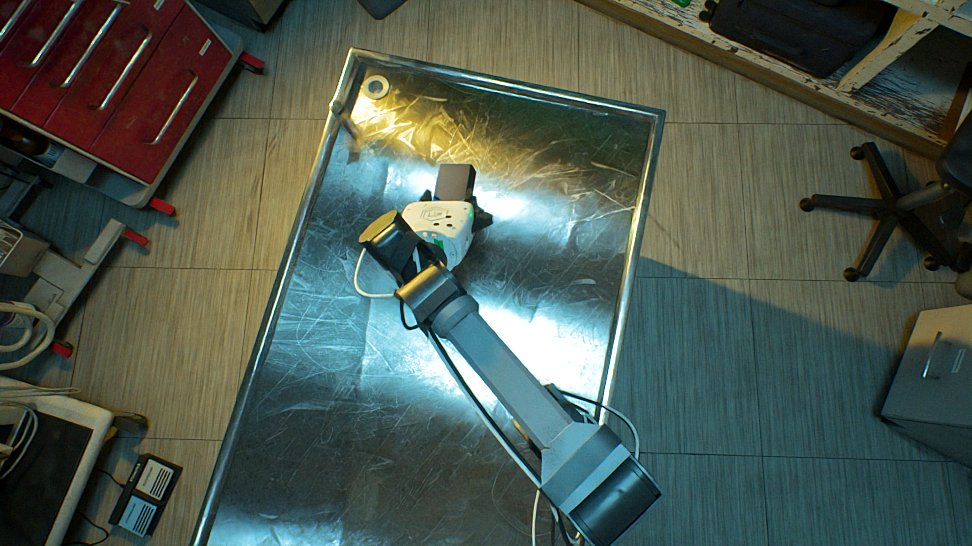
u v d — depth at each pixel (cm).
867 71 163.5
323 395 90.1
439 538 84.9
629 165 97.2
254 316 182.9
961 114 173.7
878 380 173.1
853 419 170.9
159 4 150.8
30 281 187.6
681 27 185.2
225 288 185.2
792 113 192.8
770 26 168.1
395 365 90.8
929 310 164.4
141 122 162.2
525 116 99.7
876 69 161.3
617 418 172.8
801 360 175.0
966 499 165.2
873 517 164.8
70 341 182.8
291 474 87.6
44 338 171.7
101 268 187.8
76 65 132.8
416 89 101.4
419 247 62.0
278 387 90.6
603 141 98.2
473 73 100.0
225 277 186.0
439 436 88.2
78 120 143.2
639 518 47.3
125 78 150.8
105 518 170.8
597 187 96.4
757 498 166.8
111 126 153.2
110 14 135.5
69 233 190.8
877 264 180.8
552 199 96.2
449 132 99.4
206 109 199.4
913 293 178.5
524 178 97.1
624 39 200.7
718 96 194.9
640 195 94.7
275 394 90.4
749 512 166.1
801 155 189.5
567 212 95.6
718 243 183.8
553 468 46.5
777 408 172.2
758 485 167.6
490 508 85.7
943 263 173.6
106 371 180.4
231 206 191.3
